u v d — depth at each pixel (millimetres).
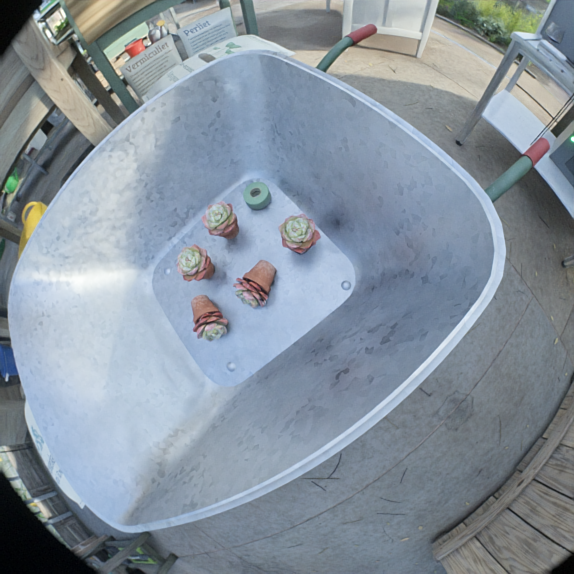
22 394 440
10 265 878
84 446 179
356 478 658
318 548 531
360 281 508
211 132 450
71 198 281
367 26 454
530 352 764
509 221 924
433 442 690
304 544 540
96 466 170
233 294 507
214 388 448
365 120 314
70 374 249
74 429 186
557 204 964
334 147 391
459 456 661
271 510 605
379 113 291
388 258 438
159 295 505
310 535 561
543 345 767
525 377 735
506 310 818
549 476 374
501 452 643
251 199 533
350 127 341
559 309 807
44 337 237
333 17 1514
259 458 207
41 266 267
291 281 514
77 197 292
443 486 622
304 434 213
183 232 543
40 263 263
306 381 324
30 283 241
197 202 534
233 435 286
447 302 264
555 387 702
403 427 714
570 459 346
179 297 504
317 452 179
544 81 1466
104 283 415
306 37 1355
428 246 348
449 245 309
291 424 243
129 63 545
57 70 146
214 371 462
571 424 491
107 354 340
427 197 318
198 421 368
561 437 483
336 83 308
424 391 746
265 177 580
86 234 345
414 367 209
